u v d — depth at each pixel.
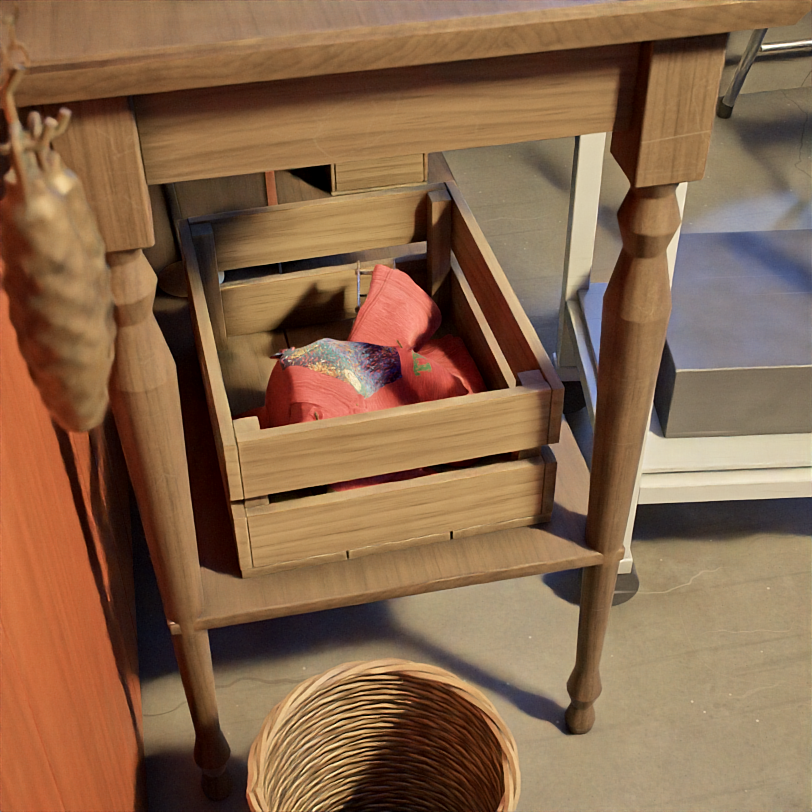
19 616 0.715
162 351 0.943
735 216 2.167
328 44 0.758
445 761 1.206
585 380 1.533
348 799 1.260
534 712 1.413
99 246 0.523
